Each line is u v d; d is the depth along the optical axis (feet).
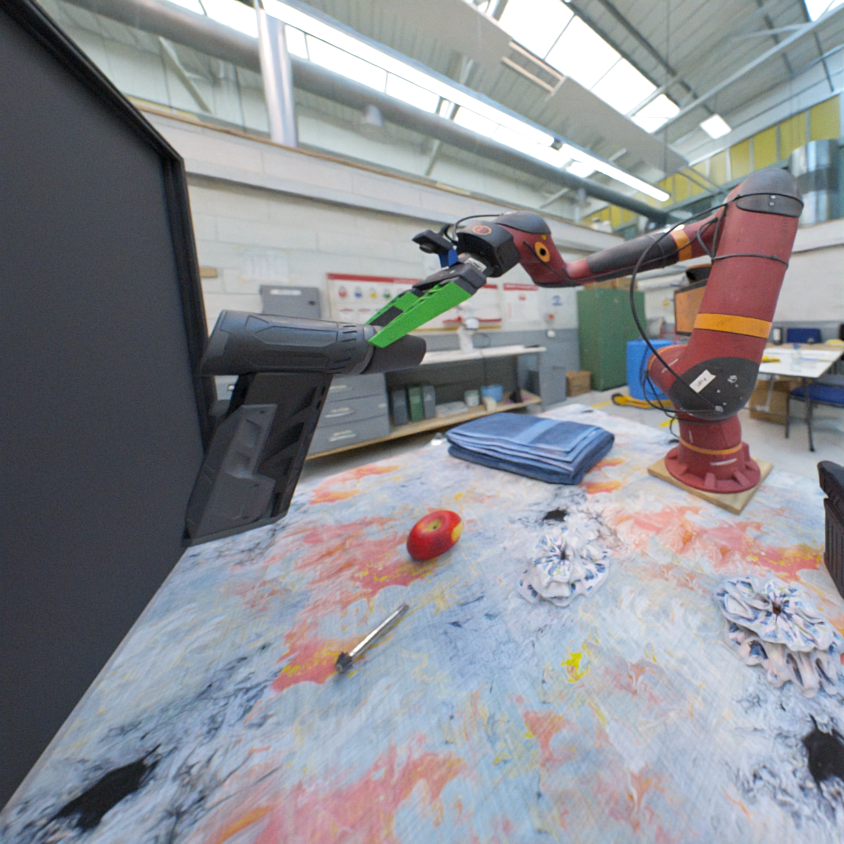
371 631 1.040
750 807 0.644
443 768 0.714
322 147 15.678
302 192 6.432
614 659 0.933
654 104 22.613
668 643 0.974
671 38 17.371
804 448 6.186
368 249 7.475
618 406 9.591
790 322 14.264
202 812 0.659
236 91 19.639
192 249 1.685
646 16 16.151
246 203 6.080
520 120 6.710
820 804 0.645
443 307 1.030
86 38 16.021
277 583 1.248
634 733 0.765
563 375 10.372
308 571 1.306
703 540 1.421
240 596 1.192
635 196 31.969
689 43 17.720
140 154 1.436
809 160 18.395
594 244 12.981
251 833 0.629
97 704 0.857
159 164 1.591
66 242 0.986
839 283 12.694
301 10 4.258
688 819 0.631
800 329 13.573
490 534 1.503
